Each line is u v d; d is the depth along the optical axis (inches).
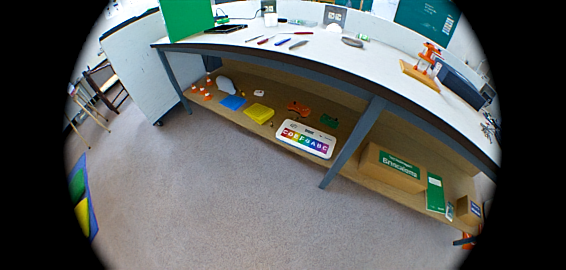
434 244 21.86
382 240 25.97
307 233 28.58
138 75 29.00
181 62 40.60
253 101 40.07
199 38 19.75
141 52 26.50
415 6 66.21
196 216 29.64
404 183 22.79
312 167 38.60
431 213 20.31
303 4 23.68
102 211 23.94
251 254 25.53
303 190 34.80
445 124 8.52
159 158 38.68
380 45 19.56
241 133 45.23
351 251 25.39
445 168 26.64
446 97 11.19
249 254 25.51
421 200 22.52
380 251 24.39
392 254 23.34
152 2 70.55
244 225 29.42
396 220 28.48
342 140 32.35
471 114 9.92
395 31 18.48
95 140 41.84
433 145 29.24
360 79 11.37
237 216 30.58
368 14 19.11
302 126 32.94
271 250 26.27
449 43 66.09
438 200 21.51
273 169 38.17
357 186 35.05
